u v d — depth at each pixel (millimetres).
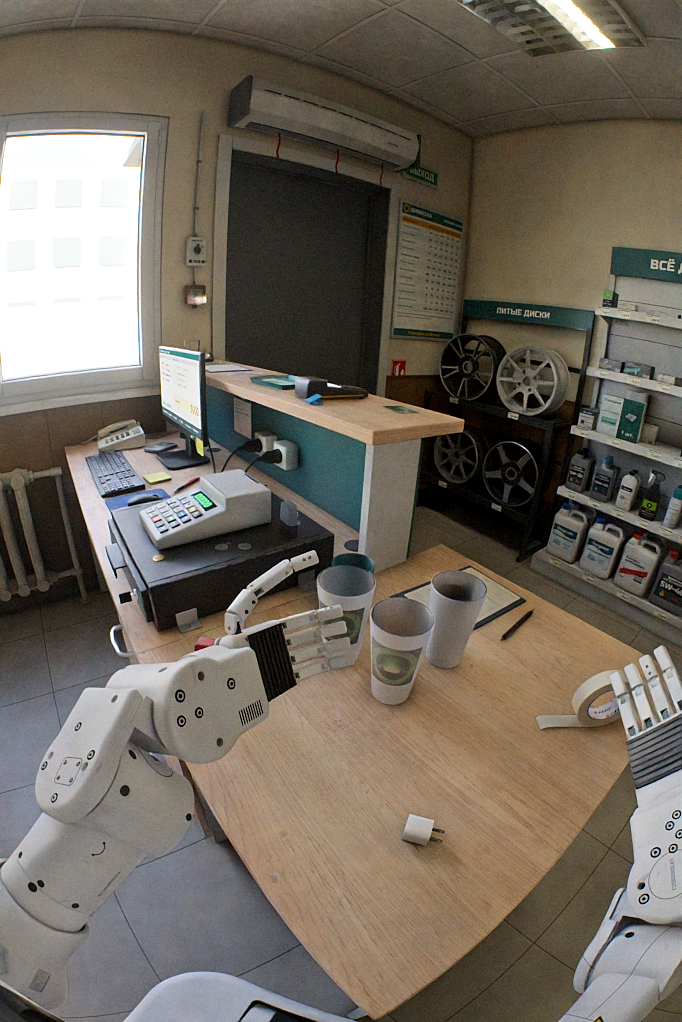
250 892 866
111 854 221
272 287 2229
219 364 1743
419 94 1914
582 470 2167
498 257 2599
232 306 2137
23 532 1723
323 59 1583
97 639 1708
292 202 2094
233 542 851
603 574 2118
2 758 1078
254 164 1860
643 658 411
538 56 1218
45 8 660
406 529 978
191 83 1398
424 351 2870
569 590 2277
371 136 1831
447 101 1956
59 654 1586
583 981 170
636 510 2031
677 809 232
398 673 582
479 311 2775
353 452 1097
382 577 950
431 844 414
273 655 446
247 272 2112
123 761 245
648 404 2046
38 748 1158
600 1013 118
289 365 2474
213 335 1971
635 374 1870
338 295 2494
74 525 1873
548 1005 509
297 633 495
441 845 413
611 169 1823
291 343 2429
